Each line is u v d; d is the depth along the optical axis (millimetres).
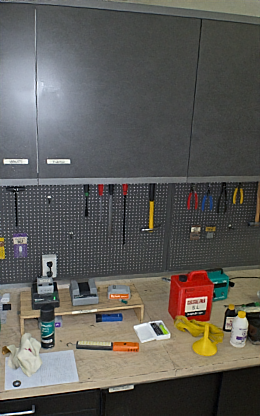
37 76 1745
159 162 2006
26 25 1674
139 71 1849
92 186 2346
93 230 2429
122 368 1818
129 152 1951
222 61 1935
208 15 1853
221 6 2250
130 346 1919
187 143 2014
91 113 1850
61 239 2394
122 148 1936
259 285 2614
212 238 2646
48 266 2336
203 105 1976
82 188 2359
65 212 2351
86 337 2013
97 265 2506
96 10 1726
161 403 1935
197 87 1942
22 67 1719
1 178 1835
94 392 1746
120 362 1854
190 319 2157
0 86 1719
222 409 2012
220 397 1982
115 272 2552
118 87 1847
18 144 1809
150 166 2000
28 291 2169
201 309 2160
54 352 1892
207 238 2636
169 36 1837
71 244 2420
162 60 1861
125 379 1774
